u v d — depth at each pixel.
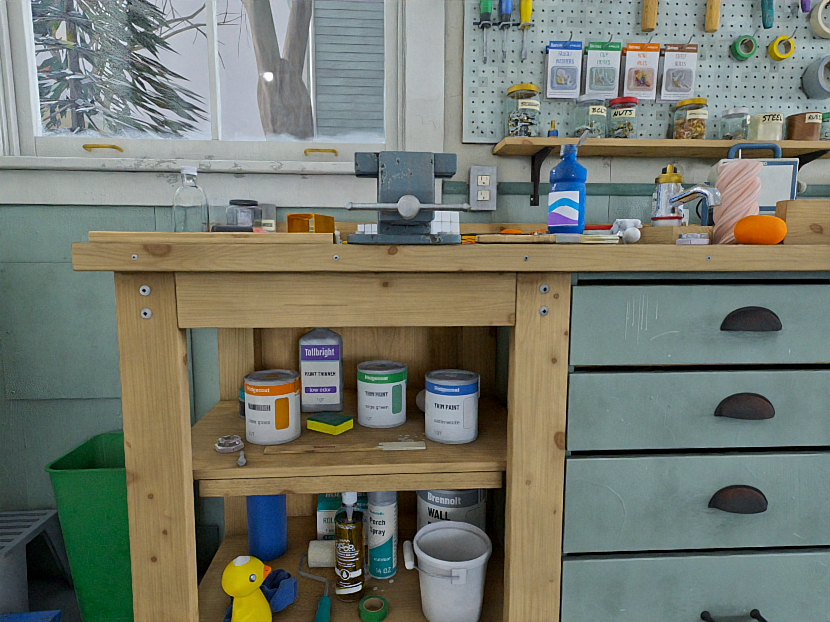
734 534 0.884
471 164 1.374
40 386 1.355
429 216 0.685
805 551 0.905
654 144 1.265
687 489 0.869
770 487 0.879
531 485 0.849
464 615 0.985
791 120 1.333
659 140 1.265
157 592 0.825
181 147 1.352
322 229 0.842
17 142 1.313
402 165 0.691
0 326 1.332
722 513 0.878
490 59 1.324
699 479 0.868
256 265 0.729
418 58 1.315
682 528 0.877
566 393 0.836
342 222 1.347
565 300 0.817
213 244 0.722
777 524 0.888
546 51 1.323
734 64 1.370
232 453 0.938
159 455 0.800
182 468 0.805
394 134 1.385
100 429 1.385
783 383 0.859
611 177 1.404
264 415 0.974
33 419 1.370
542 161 1.334
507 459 0.872
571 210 1.013
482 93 1.333
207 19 1.324
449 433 0.983
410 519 1.402
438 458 0.916
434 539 1.095
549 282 0.812
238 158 1.365
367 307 0.797
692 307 0.833
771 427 0.867
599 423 0.845
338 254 0.735
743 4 1.354
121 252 0.714
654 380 0.843
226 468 0.873
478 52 1.320
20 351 1.342
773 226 0.817
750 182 0.893
